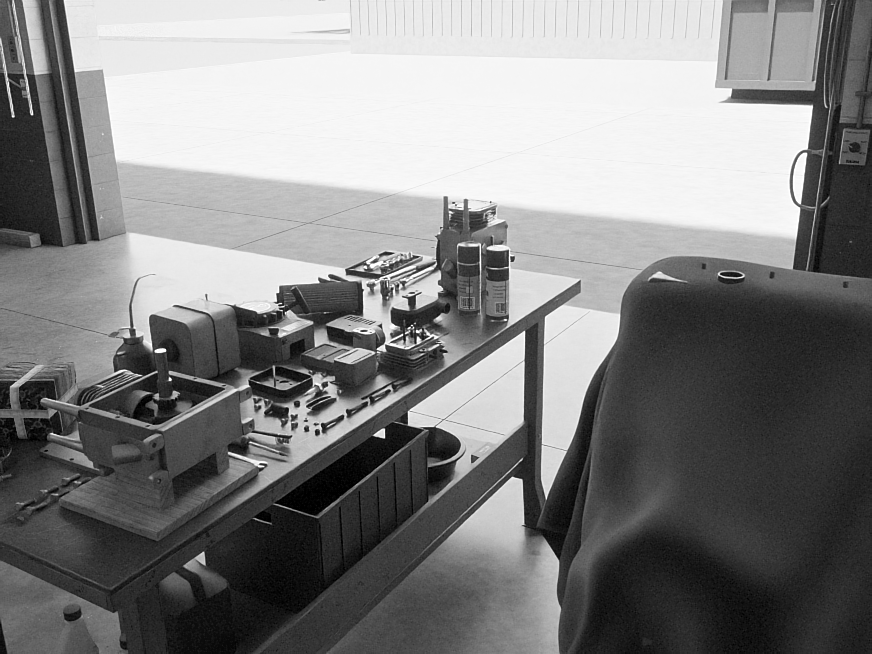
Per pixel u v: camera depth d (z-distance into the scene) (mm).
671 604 1067
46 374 1927
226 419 1635
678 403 1262
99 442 1586
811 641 1020
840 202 3519
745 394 1253
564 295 2777
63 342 4813
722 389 1264
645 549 1080
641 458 1248
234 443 1851
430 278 2908
